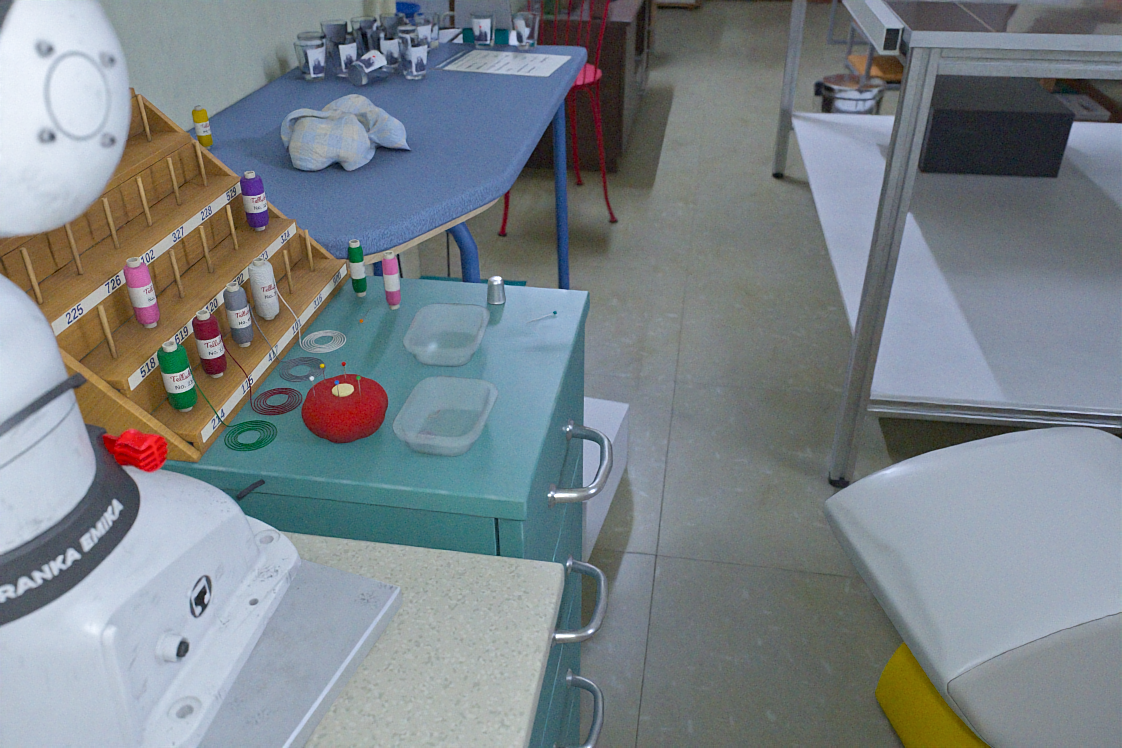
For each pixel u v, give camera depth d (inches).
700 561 66.22
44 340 15.82
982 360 72.21
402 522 25.73
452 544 25.85
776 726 54.32
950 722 49.08
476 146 47.31
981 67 55.65
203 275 30.72
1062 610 37.06
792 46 124.59
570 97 131.88
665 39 214.74
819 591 63.64
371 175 43.64
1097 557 38.80
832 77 134.69
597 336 94.42
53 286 26.50
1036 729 39.69
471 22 66.03
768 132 153.21
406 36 61.47
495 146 47.29
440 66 61.71
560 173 70.00
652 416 81.99
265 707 19.44
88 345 26.33
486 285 35.32
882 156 114.29
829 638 60.05
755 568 65.59
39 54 11.00
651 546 67.59
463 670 21.04
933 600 39.47
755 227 118.68
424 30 63.51
